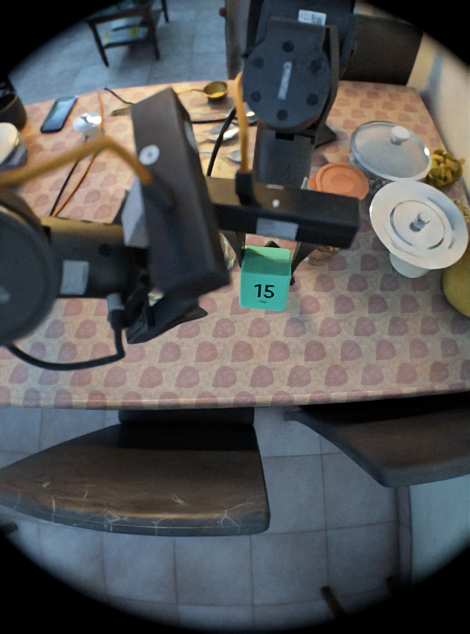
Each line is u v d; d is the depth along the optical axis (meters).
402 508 1.038
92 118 0.669
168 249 0.131
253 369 0.529
